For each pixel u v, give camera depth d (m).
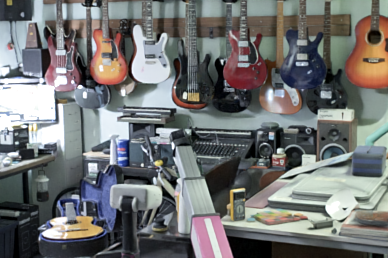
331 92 5.048
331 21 5.109
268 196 3.583
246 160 4.662
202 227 2.501
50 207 6.038
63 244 4.148
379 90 5.055
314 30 5.169
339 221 3.125
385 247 2.841
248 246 3.684
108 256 3.151
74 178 6.054
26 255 5.497
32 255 5.572
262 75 5.079
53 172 5.974
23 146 5.603
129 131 5.626
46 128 5.941
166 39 5.353
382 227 2.886
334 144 4.973
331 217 3.191
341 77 5.033
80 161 6.128
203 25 5.526
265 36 5.330
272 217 3.143
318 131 5.009
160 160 4.836
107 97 5.776
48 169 5.991
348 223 2.951
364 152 3.599
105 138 6.067
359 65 4.874
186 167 2.819
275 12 5.293
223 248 2.418
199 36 5.553
